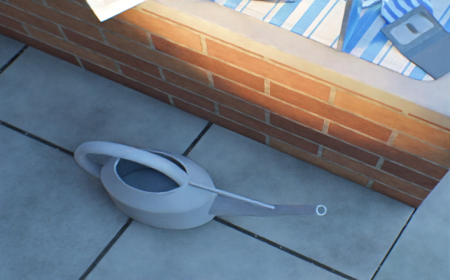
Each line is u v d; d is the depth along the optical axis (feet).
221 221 4.792
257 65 3.827
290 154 4.986
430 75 3.239
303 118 4.240
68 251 4.672
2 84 5.268
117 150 3.982
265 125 4.661
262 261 4.658
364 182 4.823
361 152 4.326
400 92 3.213
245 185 4.911
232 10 3.417
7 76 5.301
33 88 5.255
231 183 4.917
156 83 4.874
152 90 5.058
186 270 4.623
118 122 5.130
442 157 3.846
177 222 4.559
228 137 5.085
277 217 4.804
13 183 4.894
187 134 5.092
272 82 3.948
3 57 5.380
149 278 4.595
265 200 4.861
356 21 3.288
